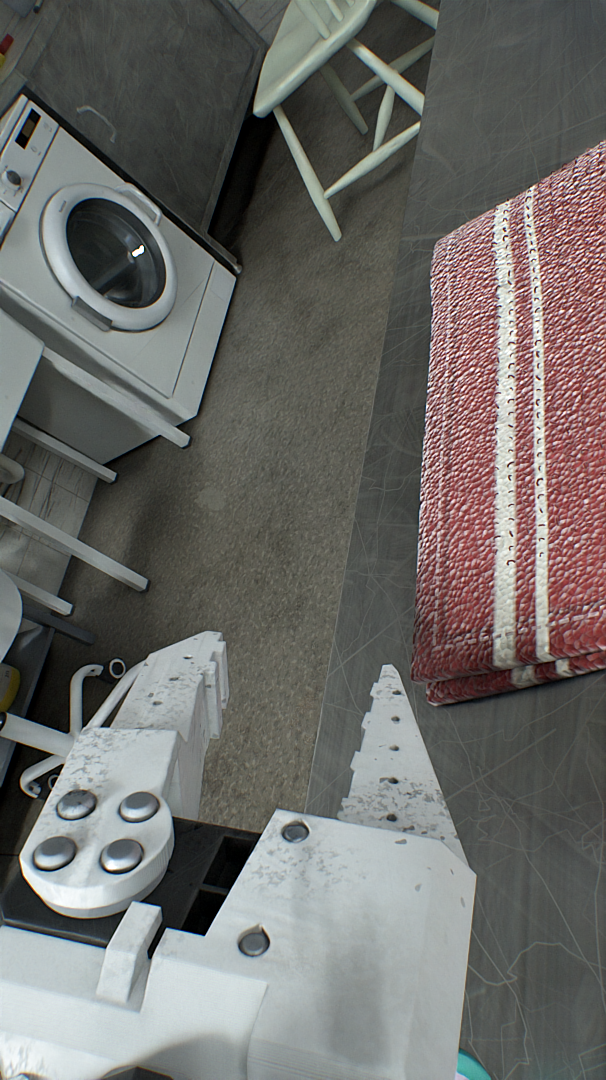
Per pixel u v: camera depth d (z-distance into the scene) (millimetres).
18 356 2179
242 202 3223
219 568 2121
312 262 2552
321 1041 100
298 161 2324
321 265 2499
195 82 3005
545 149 347
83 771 137
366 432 1940
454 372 303
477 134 391
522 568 240
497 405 279
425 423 301
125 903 121
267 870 123
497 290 309
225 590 2054
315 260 2543
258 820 1603
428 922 115
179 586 2221
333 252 2483
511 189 351
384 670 188
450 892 122
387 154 2246
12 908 122
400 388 342
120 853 120
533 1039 190
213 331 2734
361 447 1927
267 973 108
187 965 109
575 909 196
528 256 307
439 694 247
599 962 187
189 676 182
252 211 3104
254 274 2823
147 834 125
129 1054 107
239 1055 104
